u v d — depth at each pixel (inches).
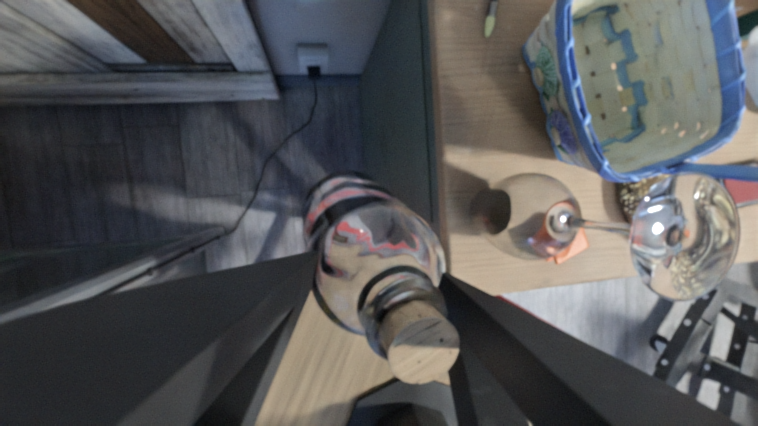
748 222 19.44
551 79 13.15
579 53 16.47
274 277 2.74
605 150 16.31
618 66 16.36
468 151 16.09
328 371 20.75
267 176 46.72
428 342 2.89
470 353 3.25
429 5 15.94
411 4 20.16
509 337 2.50
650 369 60.87
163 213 44.68
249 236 46.86
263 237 47.20
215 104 44.87
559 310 56.59
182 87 34.58
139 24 24.76
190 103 44.32
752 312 57.20
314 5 26.58
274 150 46.64
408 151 23.48
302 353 20.38
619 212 17.84
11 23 22.38
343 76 43.55
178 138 44.36
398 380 21.32
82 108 42.16
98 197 43.17
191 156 44.80
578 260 17.60
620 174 12.71
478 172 16.25
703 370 55.62
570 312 57.01
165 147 44.16
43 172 41.90
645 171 12.93
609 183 17.61
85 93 34.38
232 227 46.37
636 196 16.84
